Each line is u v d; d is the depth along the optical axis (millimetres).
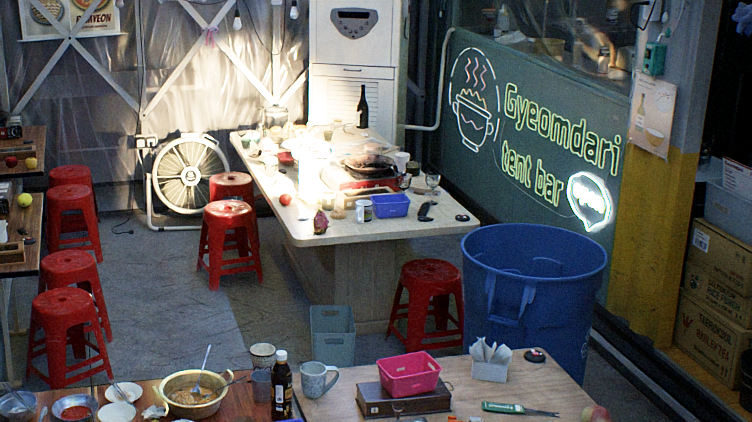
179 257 6027
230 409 3037
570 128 4878
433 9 6573
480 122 5982
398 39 5973
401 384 2894
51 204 5852
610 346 4621
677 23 3902
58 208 5832
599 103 4585
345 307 4775
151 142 6552
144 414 3006
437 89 6670
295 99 7396
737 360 3854
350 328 4737
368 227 4463
